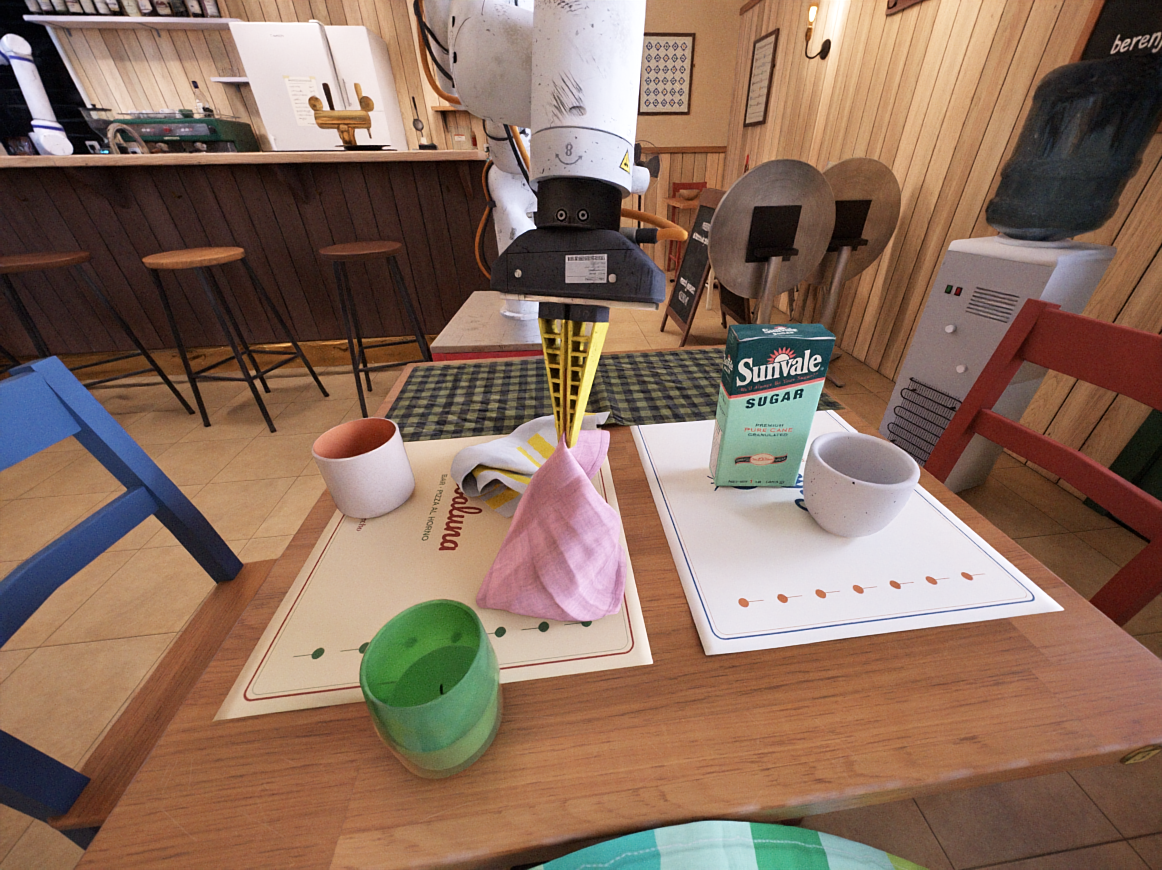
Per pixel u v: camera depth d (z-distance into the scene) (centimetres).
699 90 399.4
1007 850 76.9
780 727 28.1
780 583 37.5
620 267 30.3
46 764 46.1
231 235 222.5
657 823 24.2
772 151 341.2
